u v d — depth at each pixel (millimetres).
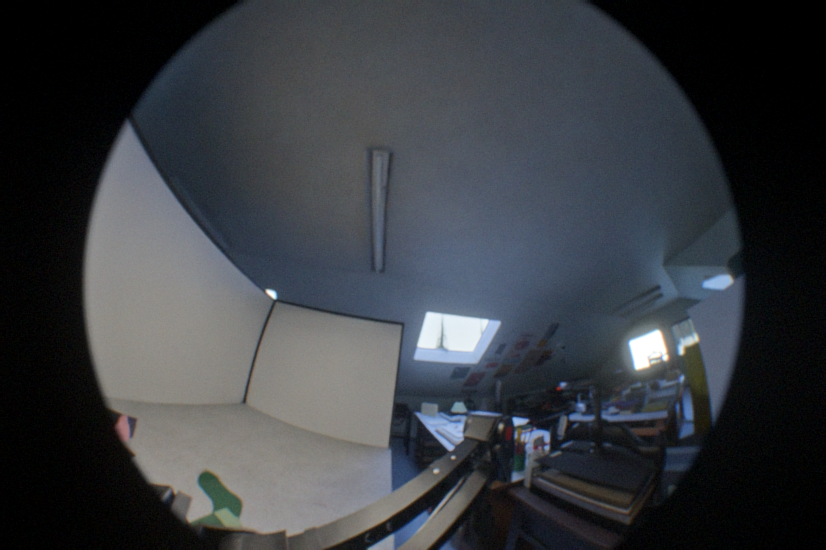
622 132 348
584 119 421
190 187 770
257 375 904
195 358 450
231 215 1209
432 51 357
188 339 422
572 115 437
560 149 627
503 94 481
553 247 1313
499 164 825
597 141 481
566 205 928
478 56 346
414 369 2884
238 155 706
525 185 900
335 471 458
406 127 713
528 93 437
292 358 1040
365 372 1092
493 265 1673
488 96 510
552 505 240
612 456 221
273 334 1094
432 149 815
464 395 3425
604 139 448
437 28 255
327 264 1935
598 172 631
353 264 1894
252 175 881
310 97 518
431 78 476
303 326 1179
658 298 1532
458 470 153
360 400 986
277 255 1835
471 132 696
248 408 720
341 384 1021
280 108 528
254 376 893
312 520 166
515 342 2679
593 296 1954
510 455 189
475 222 1248
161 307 280
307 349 1098
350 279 2082
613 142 429
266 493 189
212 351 579
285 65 323
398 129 725
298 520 148
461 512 119
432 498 116
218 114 392
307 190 1071
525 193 950
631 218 765
